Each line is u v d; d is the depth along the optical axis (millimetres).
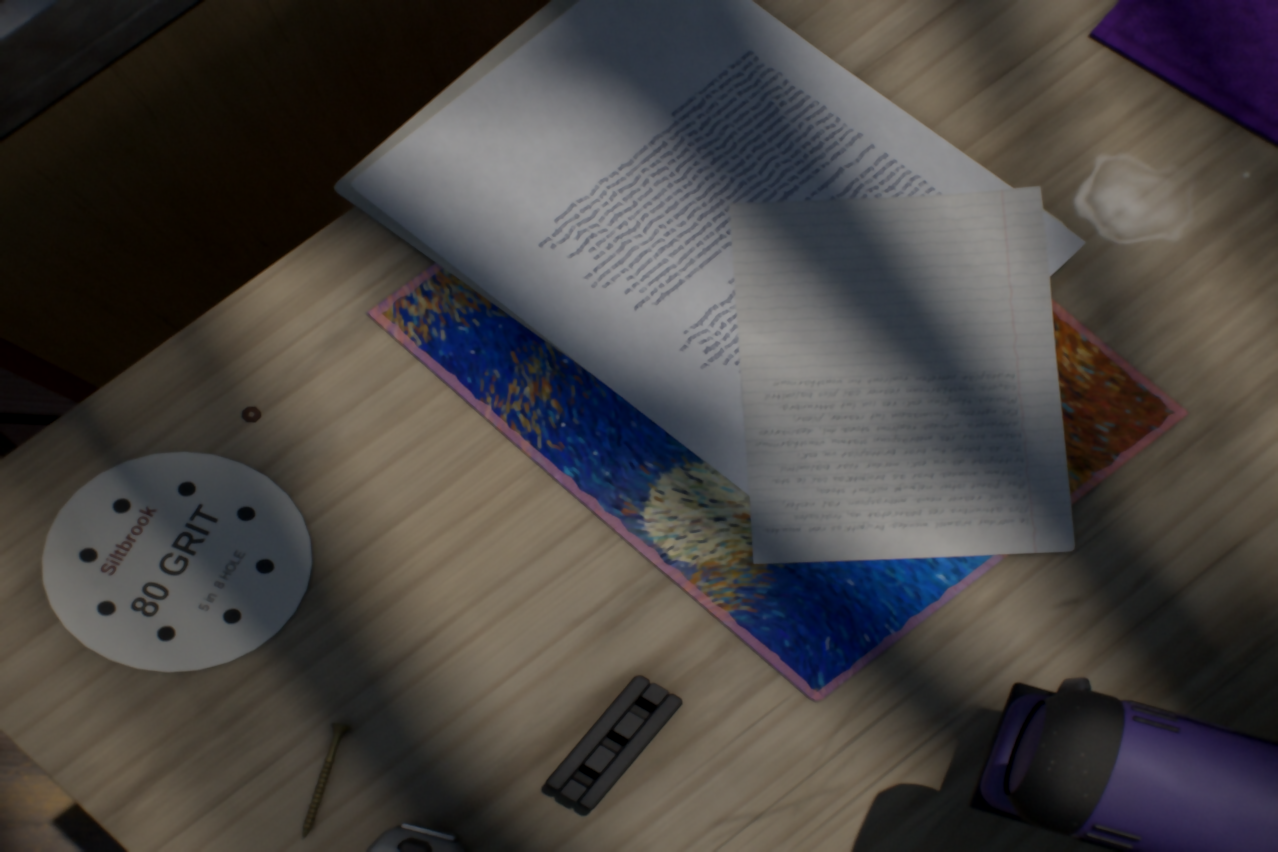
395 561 884
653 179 917
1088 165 920
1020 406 895
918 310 903
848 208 913
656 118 923
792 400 895
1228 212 916
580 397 897
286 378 901
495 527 887
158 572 882
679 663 875
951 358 899
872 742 868
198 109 962
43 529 887
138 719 870
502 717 870
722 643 876
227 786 864
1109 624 878
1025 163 921
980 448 892
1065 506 886
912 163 918
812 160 919
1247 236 913
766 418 893
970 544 883
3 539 886
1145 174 920
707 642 876
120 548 884
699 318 903
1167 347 903
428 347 902
